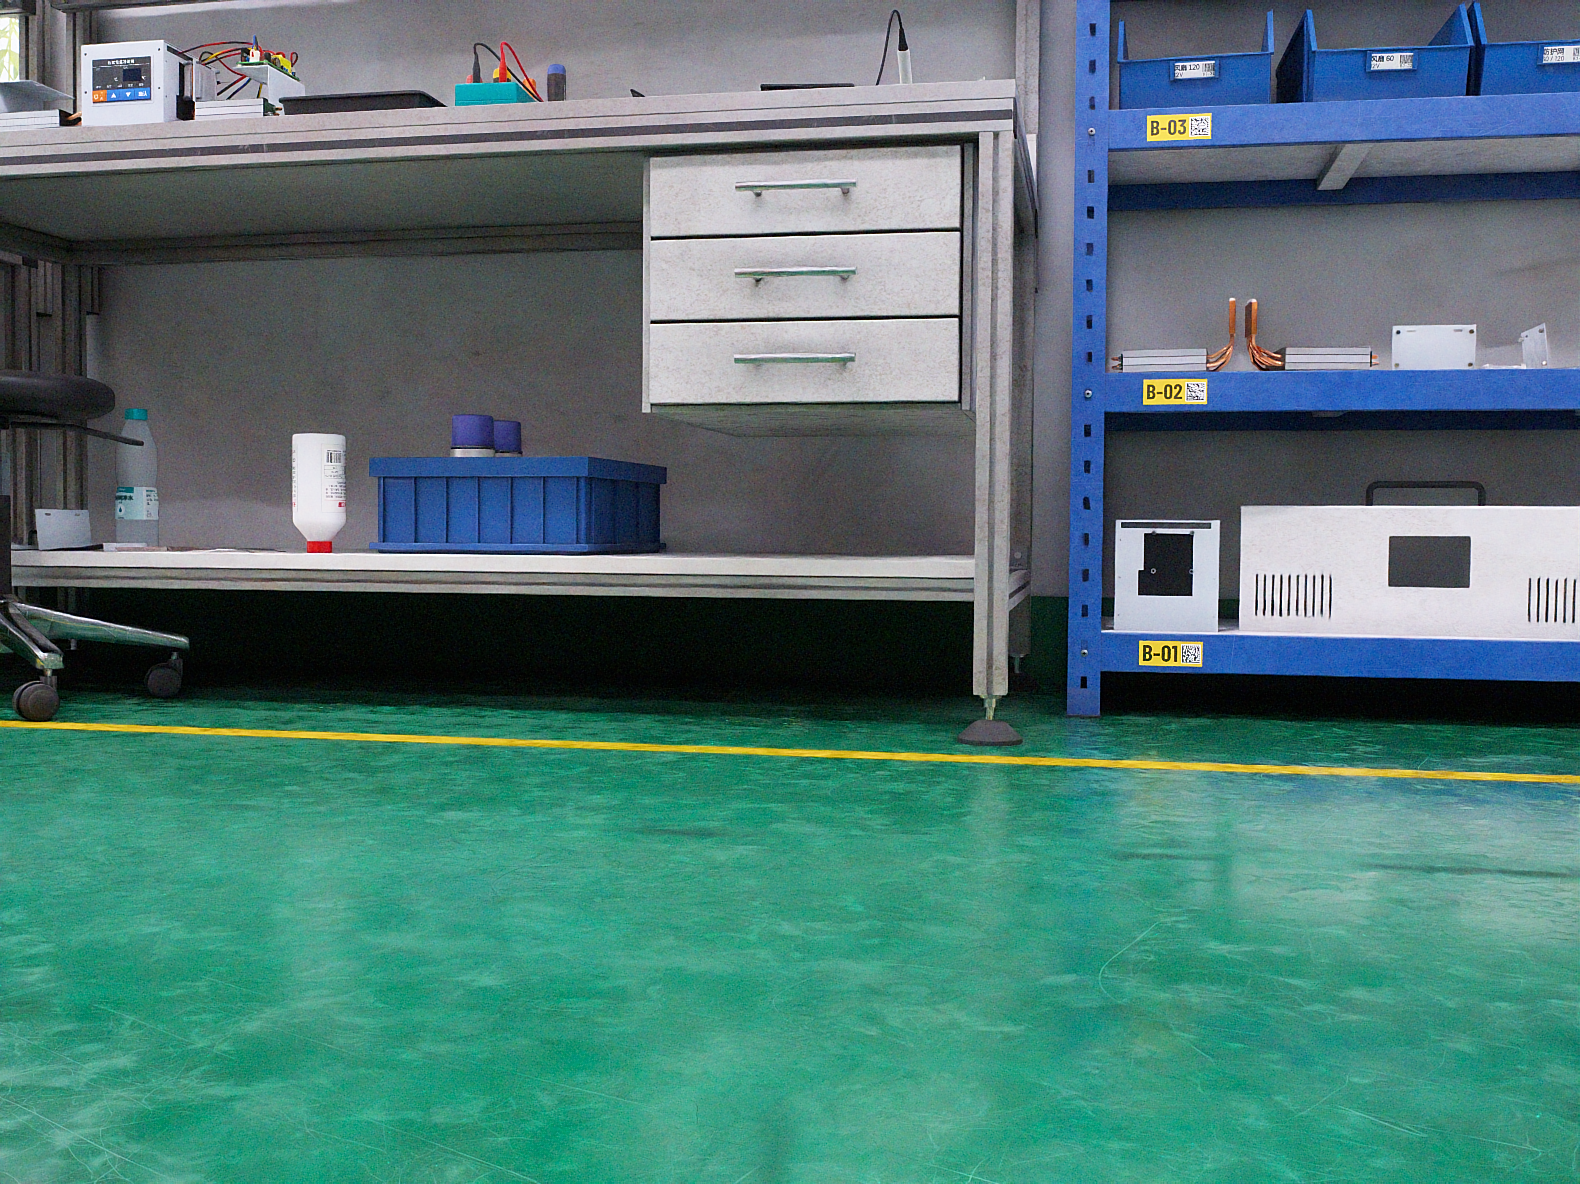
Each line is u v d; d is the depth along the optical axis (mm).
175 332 2892
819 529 2671
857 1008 834
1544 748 1870
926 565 2006
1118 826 1357
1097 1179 615
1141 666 2140
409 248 2689
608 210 2519
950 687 2558
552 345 2751
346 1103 690
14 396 2071
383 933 980
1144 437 2560
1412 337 2084
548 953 938
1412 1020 818
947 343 1882
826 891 1105
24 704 1996
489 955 932
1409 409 2059
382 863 1185
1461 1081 726
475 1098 697
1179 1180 614
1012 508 2507
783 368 1923
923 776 1627
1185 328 2540
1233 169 2393
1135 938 982
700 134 1919
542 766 1676
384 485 2253
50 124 2378
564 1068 738
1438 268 2461
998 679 1875
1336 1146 649
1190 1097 705
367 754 1753
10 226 2652
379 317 2812
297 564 2177
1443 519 2103
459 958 925
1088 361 2572
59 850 1220
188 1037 776
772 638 2691
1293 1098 704
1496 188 2400
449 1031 790
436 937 972
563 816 1386
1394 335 2088
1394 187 2429
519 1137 653
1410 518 2115
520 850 1238
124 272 2908
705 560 2063
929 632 2638
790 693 2446
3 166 2108
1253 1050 770
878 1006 838
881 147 1906
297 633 2864
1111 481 2573
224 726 1988
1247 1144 651
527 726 2014
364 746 1817
